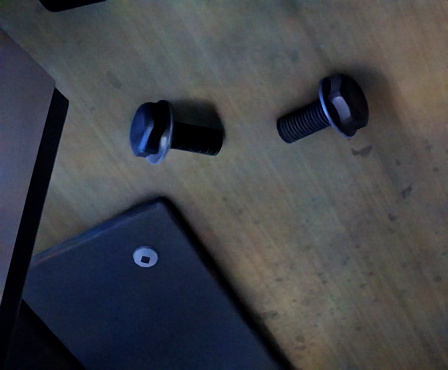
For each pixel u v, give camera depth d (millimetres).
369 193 254
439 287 276
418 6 220
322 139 243
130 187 249
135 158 244
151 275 262
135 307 269
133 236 253
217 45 225
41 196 50
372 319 283
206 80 231
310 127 229
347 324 284
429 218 260
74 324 272
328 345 289
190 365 285
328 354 292
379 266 270
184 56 226
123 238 253
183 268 261
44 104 58
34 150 52
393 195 255
